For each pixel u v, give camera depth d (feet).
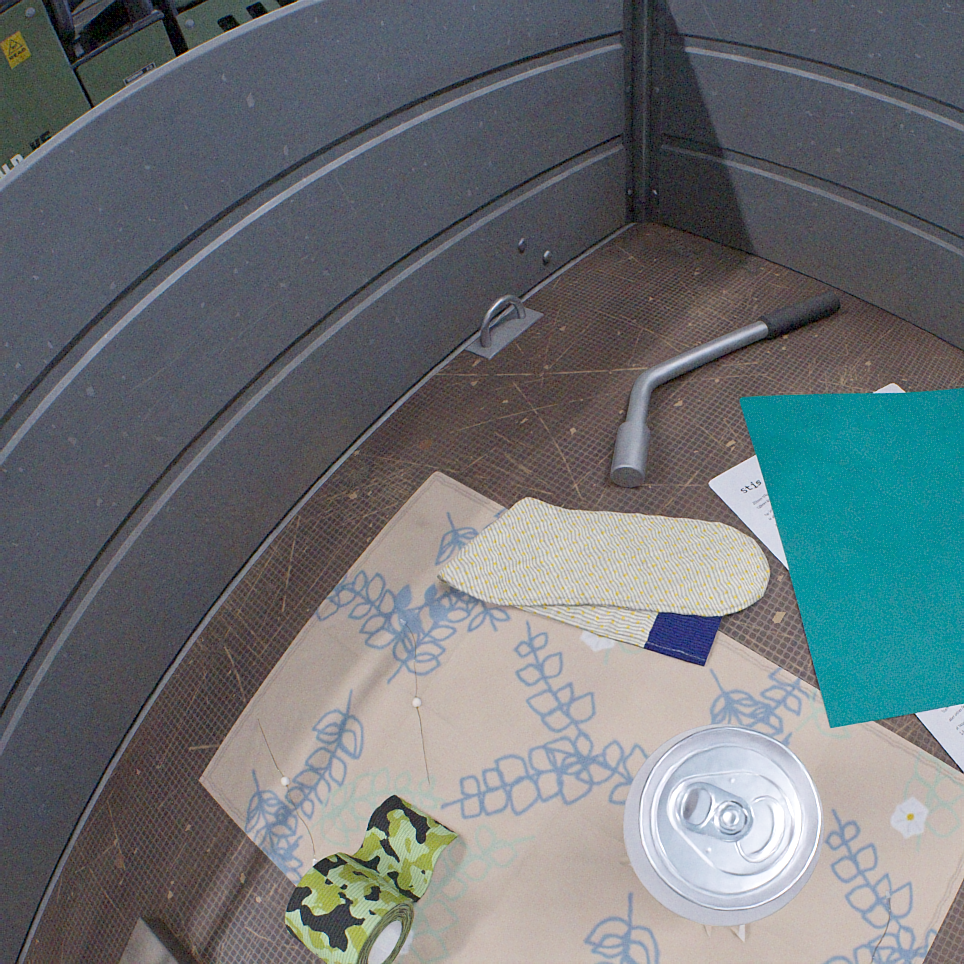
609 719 1.146
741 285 1.654
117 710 0.990
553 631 1.200
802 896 1.056
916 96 1.011
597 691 1.164
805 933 1.033
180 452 0.887
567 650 1.188
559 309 1.564
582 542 1.252
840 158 1.273
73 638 0.810
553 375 1.460
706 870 0.553
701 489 1.351
